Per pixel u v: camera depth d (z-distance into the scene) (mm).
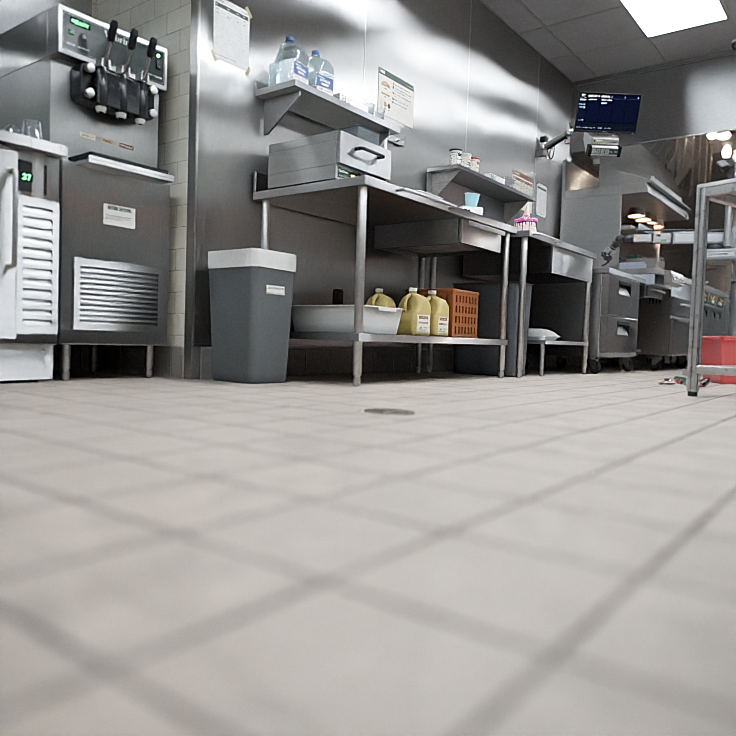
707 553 700
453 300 3848
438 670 433
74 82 2754
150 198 2994
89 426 1477
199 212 3072
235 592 552
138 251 2960
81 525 728
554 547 703
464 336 3972
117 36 2871
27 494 856
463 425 1708
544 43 5670
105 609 510
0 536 681
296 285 3601
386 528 754
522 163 5700
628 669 442
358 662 440
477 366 4401
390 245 3858
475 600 552
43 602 520
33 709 373
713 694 414
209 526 742
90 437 1326
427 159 4543
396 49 4201
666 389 3487
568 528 778
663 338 6296
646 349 6390
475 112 5024
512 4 5035
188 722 367
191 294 3069
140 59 2963
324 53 3681
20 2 3199
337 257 3856
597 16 5176
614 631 500
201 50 3035
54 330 2616
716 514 867
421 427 1642
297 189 3113
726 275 8437
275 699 392
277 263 2962
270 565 622
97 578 574
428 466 1134
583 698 404
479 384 3410
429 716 379
